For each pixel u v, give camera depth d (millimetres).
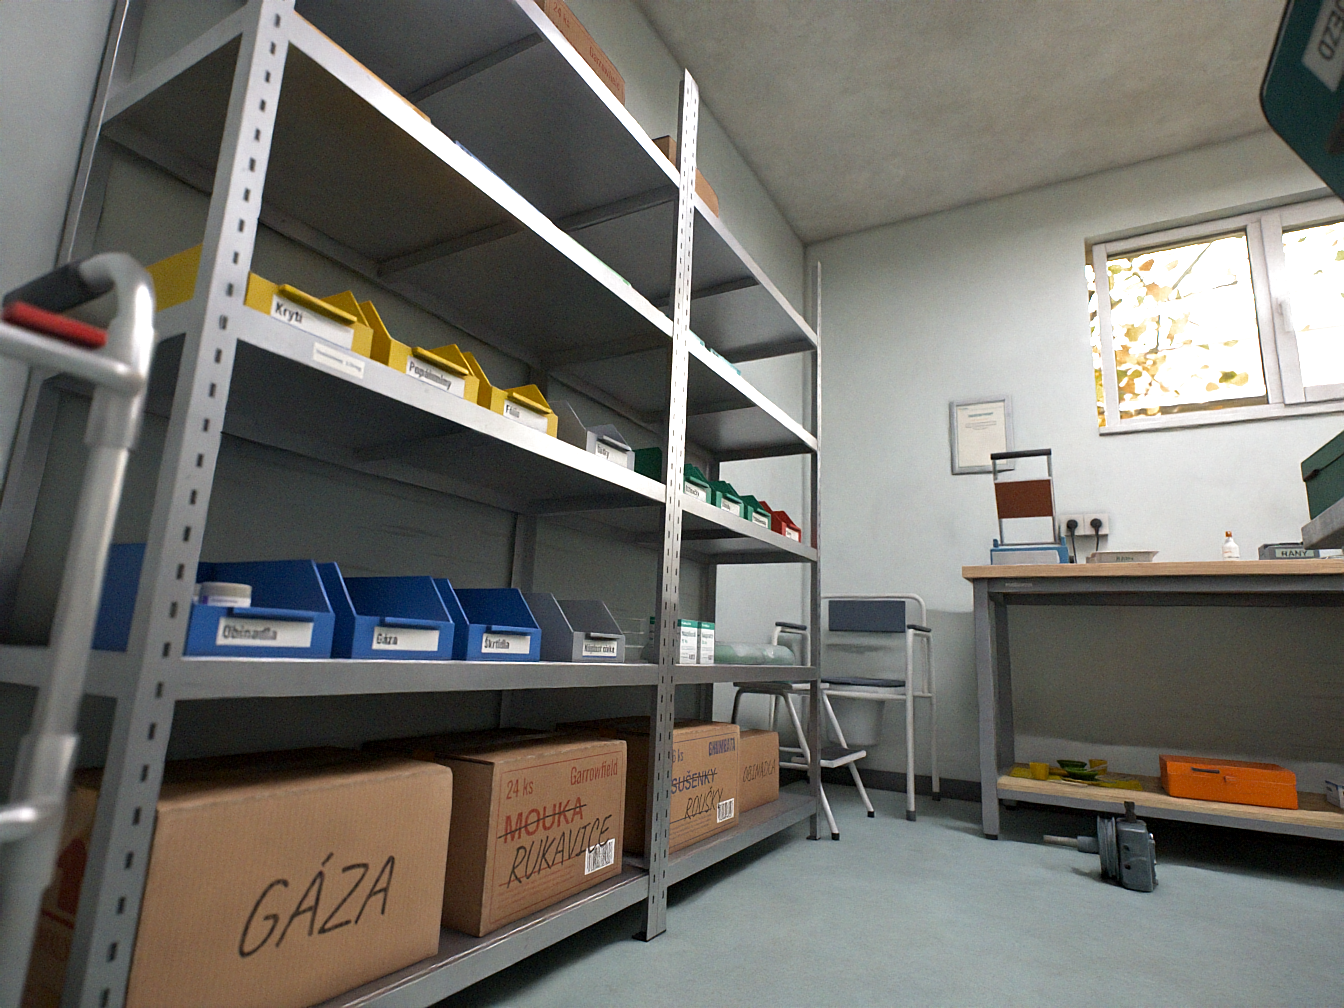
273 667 808
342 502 1388
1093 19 2481
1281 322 2843
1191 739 2688
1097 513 2981
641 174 1747
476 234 1326
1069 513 3031
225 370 781
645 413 2298
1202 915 1706
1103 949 1471
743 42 2636
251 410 1175
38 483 973
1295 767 2532
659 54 2619
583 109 1545
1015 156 3163
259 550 1243
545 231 1279
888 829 2440
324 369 887
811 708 2370
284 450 1294
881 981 1279
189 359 766
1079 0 2413
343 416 1185
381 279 1458
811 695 2379
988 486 3209
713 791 1769
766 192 3469
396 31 1368
